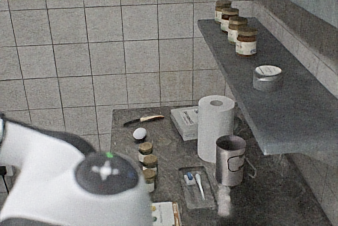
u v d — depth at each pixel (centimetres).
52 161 52.0
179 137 170.9
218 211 131.4
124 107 194.8
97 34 178.0
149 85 190.7
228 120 148.1
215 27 160.4
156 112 190.5
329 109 99.9
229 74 120.0
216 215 129.8
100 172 45.1
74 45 179.4
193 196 137.6
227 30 150.7
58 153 53.2
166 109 192.8
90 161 46.1
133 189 44.5
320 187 119.4
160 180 146.0
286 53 133.8
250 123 97.2
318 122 94.6
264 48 138.4
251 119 96.6
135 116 187.6
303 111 99.3
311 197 122.4
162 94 193.3
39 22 173.8
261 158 156.3
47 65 182.5
